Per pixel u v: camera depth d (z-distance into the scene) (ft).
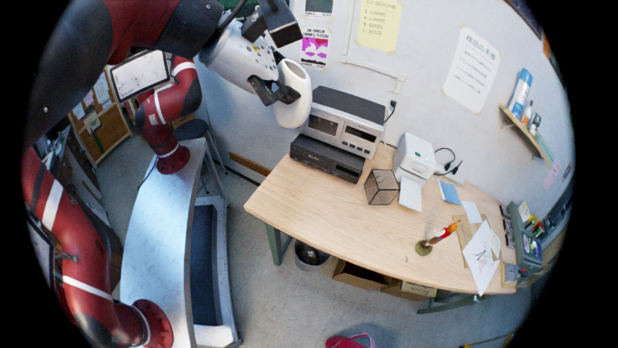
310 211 1.524
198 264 2.593
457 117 1.585
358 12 1.471
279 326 2.484
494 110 1.153
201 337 1.720
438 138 1.910
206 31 0.418
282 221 1.435
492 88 1.035
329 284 3.235
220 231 3.484
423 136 2.029
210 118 4.162
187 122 4.017
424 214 1.513
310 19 1.776
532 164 0.842
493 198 1.636
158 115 1.569
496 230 1.203
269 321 2.549
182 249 1.522
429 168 1.494
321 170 1.836
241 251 3.658
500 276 0.693
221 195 4.031
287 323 2.548
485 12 0.503
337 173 1.735
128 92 1.352
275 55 0.906
